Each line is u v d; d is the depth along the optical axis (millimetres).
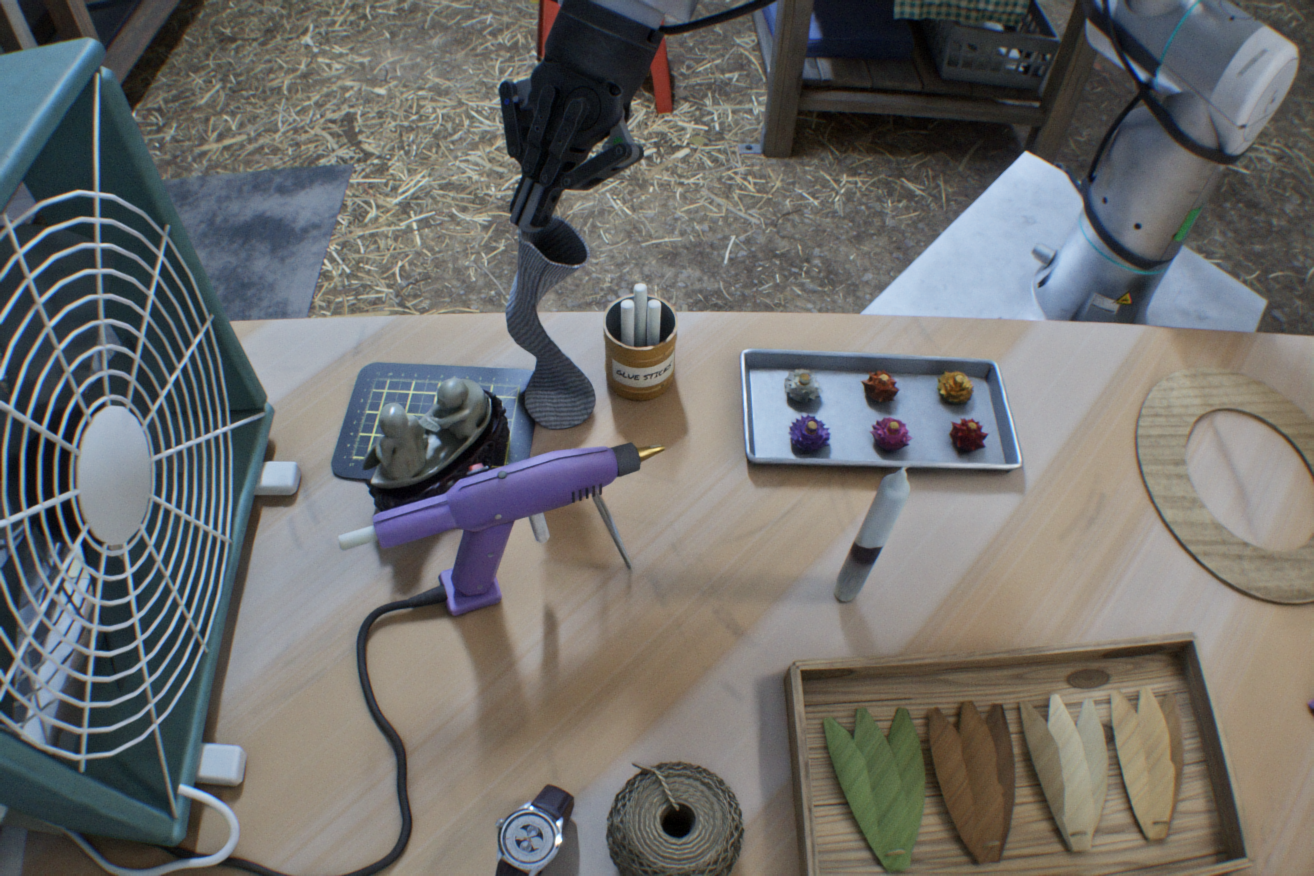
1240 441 778
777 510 745
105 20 2302
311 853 589
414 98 2343
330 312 1888
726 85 2350
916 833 585
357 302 1902
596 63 558
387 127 2268
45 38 2289
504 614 696
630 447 623
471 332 860
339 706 653
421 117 2288
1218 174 758
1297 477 752
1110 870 563
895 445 767
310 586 710
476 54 2466
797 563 717
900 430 766
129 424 528
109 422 503
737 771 624
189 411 616
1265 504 736
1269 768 596
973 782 593
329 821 603
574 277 1929
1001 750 610
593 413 803
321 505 753
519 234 650
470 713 651
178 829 564
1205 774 596
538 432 793
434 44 2509
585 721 647
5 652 468
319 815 605
